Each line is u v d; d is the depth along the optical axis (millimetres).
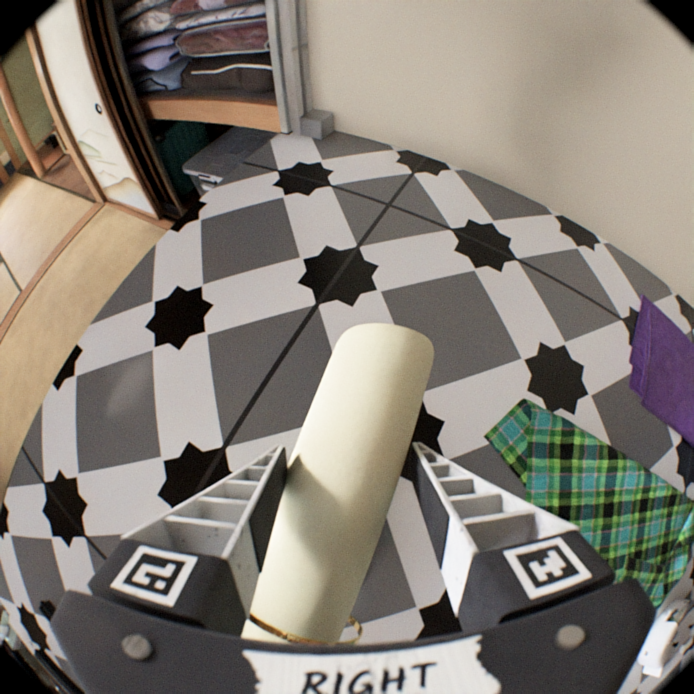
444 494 104
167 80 928
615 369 299
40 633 138
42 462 246
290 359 302
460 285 338
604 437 268
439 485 111
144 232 1622
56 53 552
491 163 397
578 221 390
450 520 92
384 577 224
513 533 88
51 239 1678
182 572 62
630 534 220
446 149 414
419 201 393
